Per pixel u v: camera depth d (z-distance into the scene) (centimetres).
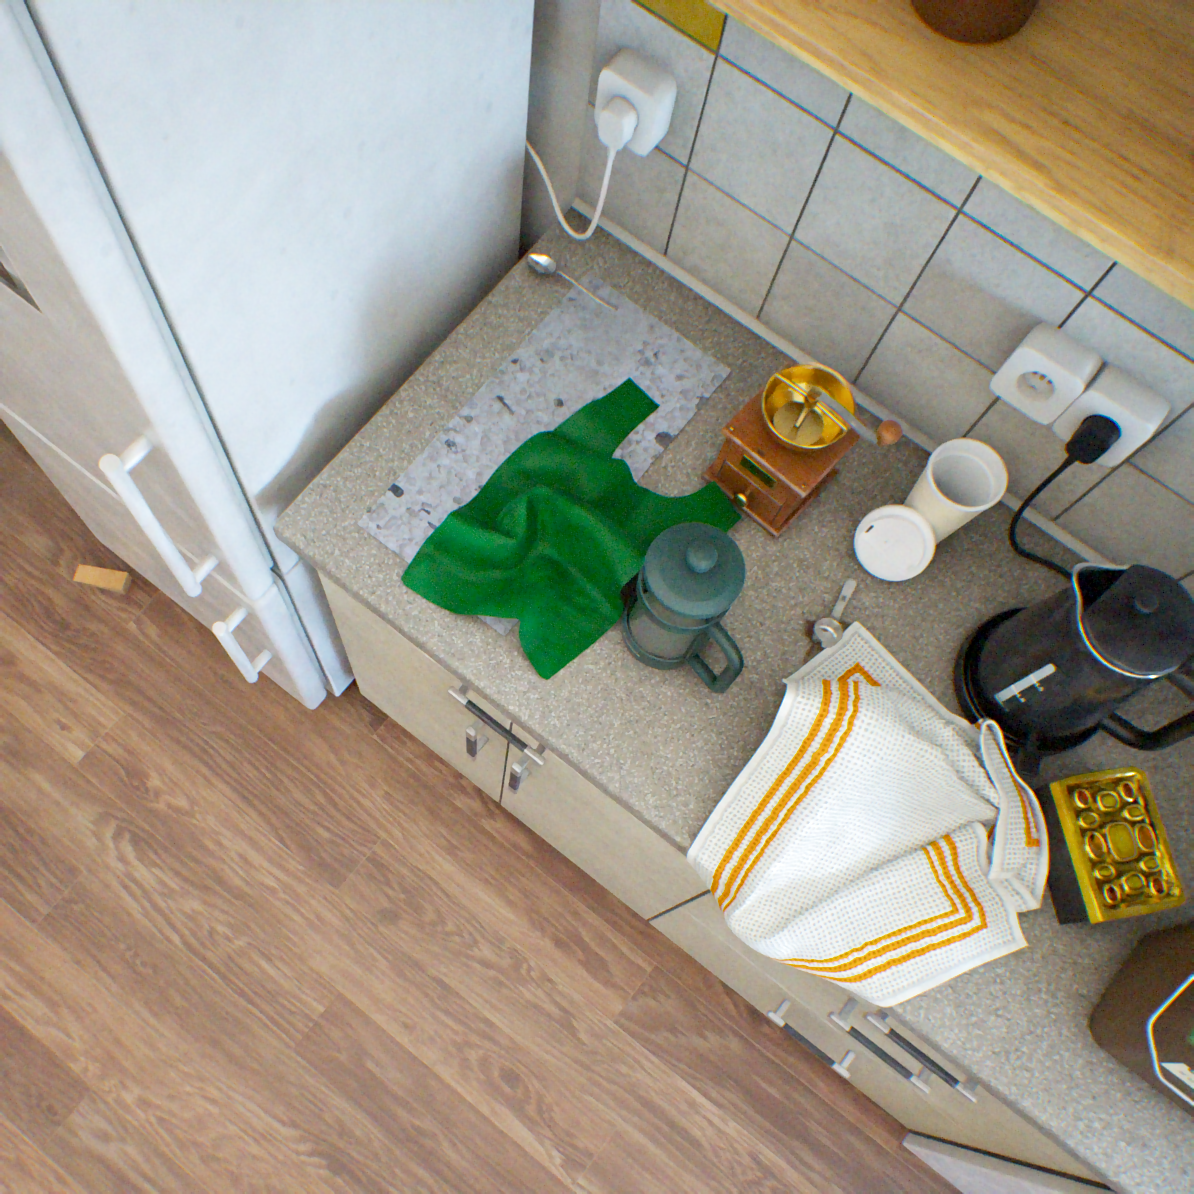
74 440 141.0
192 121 82.0
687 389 133.0
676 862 144.5
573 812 163.0
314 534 127.9
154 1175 194.6
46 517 225.4
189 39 76.7
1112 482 117.1
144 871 207.8
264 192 94.4
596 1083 199.4
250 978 203.2
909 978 115.9
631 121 115.2
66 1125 196.4
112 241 83.4
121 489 112.3
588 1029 201.8
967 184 100.3
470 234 131.4
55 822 209.9
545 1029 201.7
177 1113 197.2
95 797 211.2
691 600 106.4
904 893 116.5
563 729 122.5
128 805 210.9
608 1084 199.4
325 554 127.3
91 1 68.3
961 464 120.4
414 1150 196.2
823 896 117.9
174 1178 194.5
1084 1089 113.7
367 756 213.9
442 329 142.4
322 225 104.8
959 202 102.3
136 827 209.8
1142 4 76.9
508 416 131.8
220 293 98.5
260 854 208.9
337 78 92.5
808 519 129.2
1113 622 102.7
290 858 208.8
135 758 213.2
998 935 116.8
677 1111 198.4
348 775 212.9
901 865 116.8
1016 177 73.8
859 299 120.3
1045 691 111.5
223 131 85.4
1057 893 117.2
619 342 134.5
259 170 92.0
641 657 122.7
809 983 149.3
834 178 109.6
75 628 219.6
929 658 125.1
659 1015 202.6
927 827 118.1
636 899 186.1
